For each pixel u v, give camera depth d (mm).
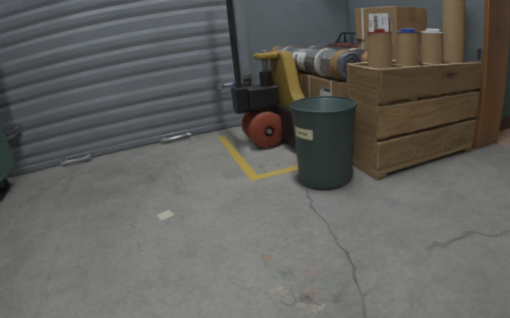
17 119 1489
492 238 767
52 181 1444
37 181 1465
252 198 1131
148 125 1780
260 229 954
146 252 887
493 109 1279
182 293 729
